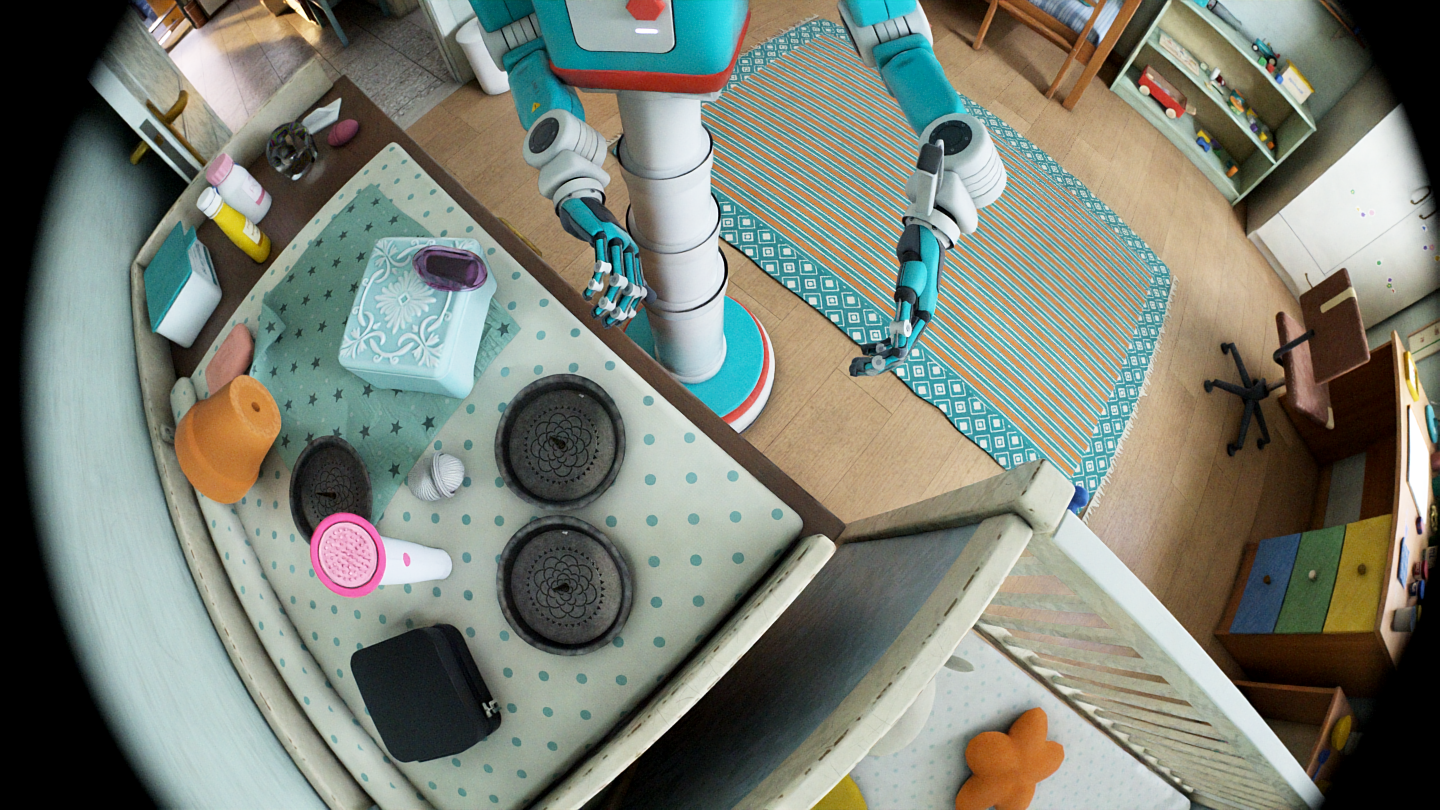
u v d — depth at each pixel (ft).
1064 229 5.159
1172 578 3.911
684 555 1.261
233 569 1.060
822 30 6.130
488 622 1.176
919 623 1.150
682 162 1.870
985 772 1.993
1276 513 4.101
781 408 4.409
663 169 1.872
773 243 4.887
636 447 1.344
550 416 1.345
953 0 6.829
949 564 1.333
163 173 2.161
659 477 1.322
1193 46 5.087
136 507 0.854
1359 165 2.889
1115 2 5.306
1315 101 3.653
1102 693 1.885
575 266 4.788
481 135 5.382
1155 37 5.160
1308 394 3.177
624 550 1.259
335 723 0.956
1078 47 4.969
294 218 1.680
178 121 1.658
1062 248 5.068
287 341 1.405
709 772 1.476
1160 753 1.979
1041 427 4.388
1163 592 3.867
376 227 1.556
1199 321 4.935
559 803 0.887
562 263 4.797
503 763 1.043
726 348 4.029
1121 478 4.264
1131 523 4.115
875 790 2.092
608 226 1.239
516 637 1.169
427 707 0.933
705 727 2.084
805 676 1.617
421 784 0.985
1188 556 3.981
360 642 1.115
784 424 4.367
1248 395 4.278
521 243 1.624
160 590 0.779
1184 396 4.580
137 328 1.229
